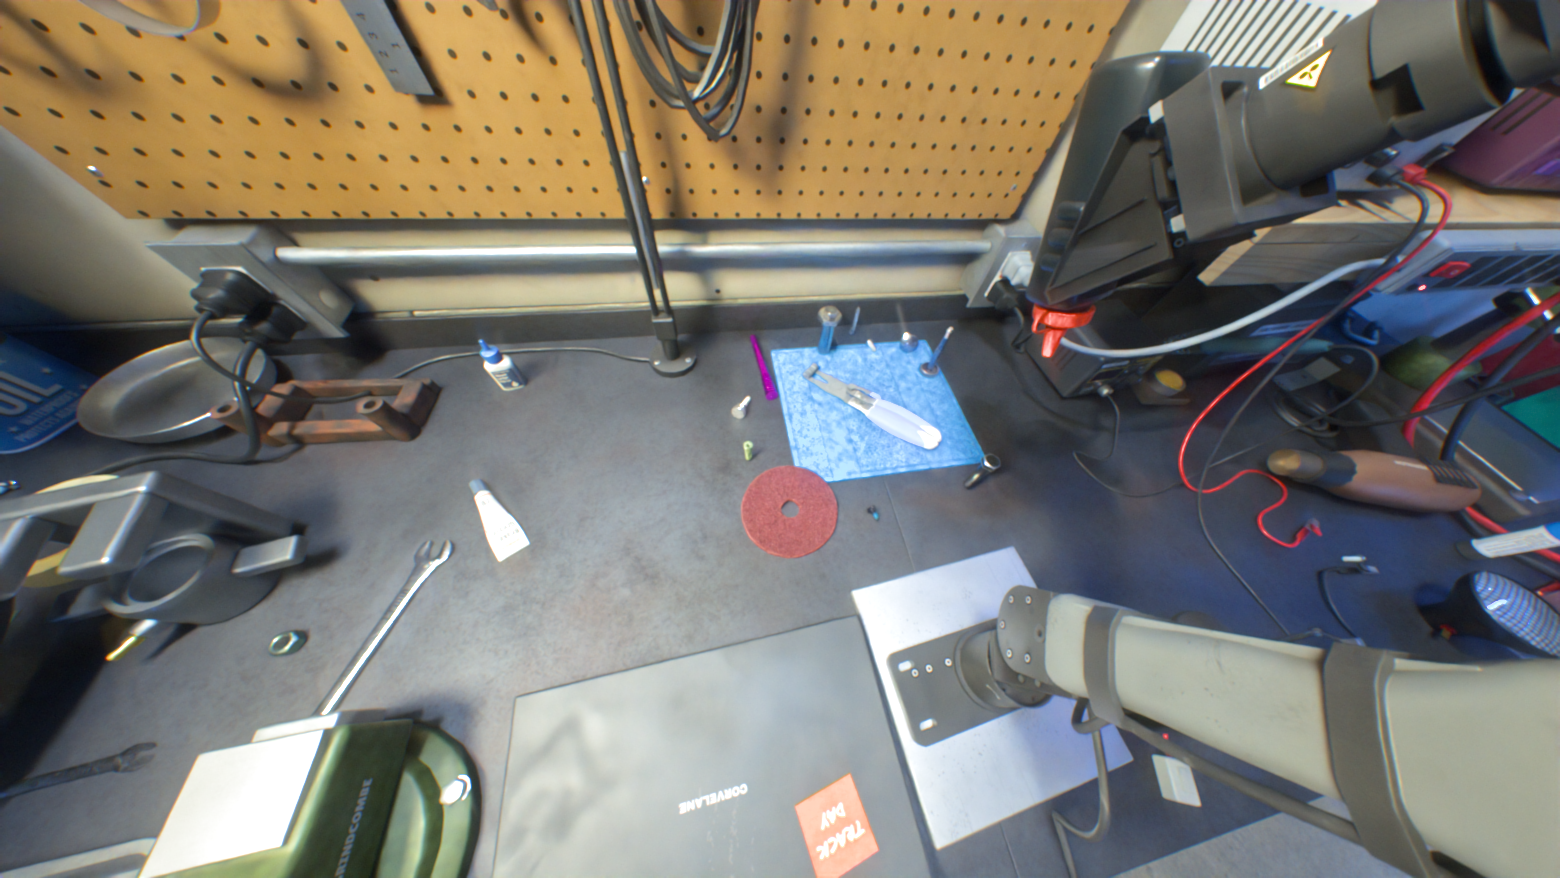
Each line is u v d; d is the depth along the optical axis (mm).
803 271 574
